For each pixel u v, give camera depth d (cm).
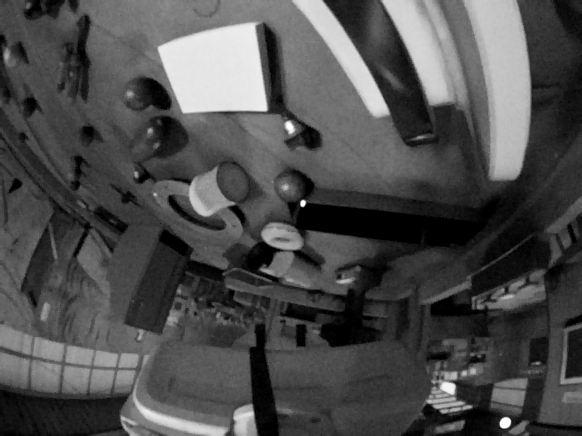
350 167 27.5
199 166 34.9
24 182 117.1
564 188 11.7
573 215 10.8
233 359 12.1
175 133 28.6
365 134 22.5
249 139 27.3
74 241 130.9
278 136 25.8
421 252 43.0
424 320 55.4
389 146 22.9
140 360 346.5
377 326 216.9
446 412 463.6
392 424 7.1
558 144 11.2
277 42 15.4
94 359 224.5
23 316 97.9
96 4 8.6
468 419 363.0
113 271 73.3
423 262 47.3
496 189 21.8
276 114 23.0
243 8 12.6
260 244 58.3
